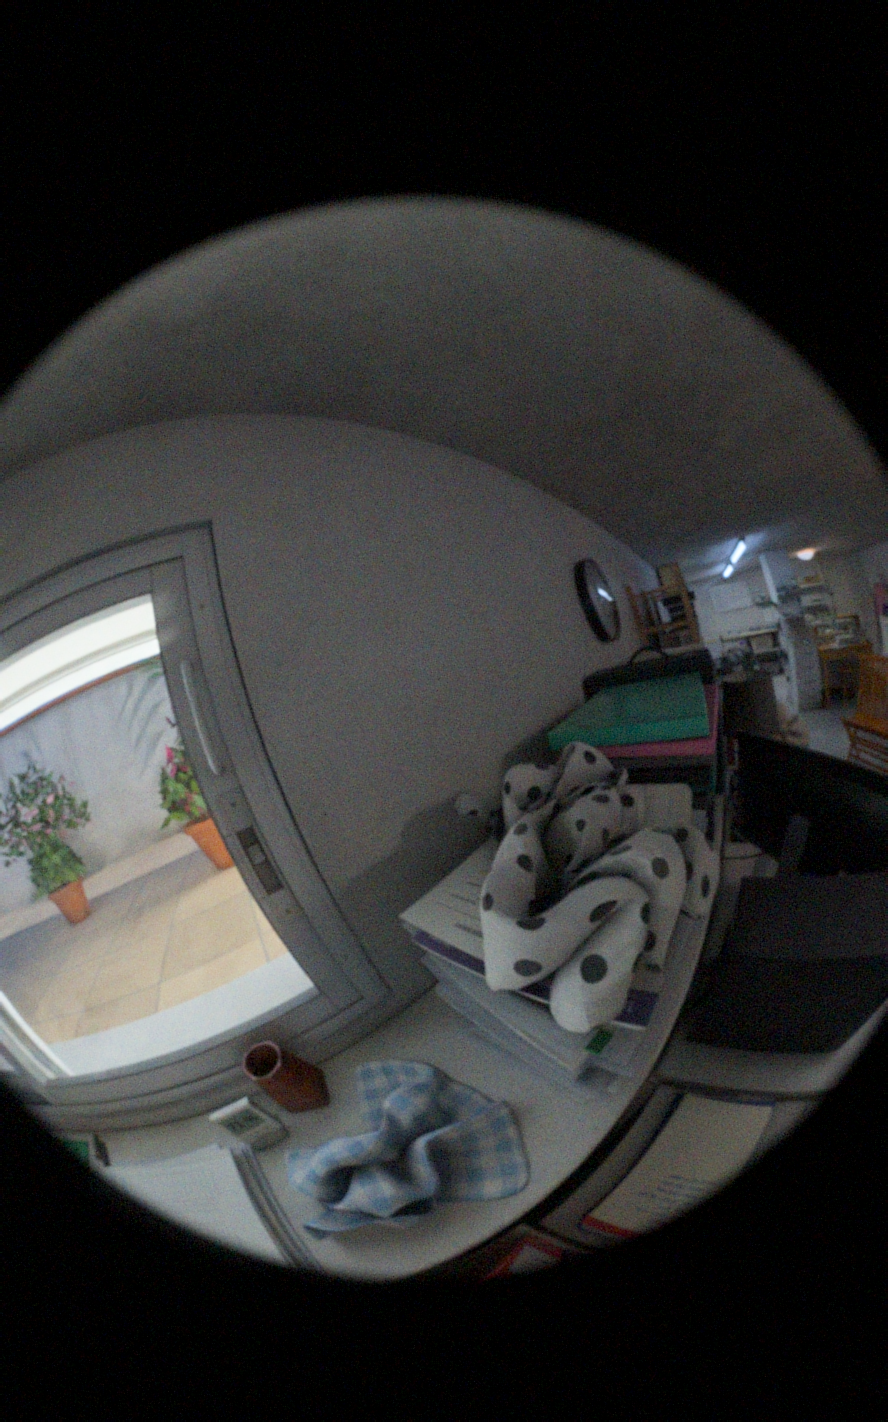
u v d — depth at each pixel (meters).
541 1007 0.150
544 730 0.620
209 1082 0.182
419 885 0.412
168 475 0.219
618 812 0.226
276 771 0.316
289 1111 0.181
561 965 0.146
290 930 0.316
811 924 0.122
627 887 0.134
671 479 0.683
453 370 0.291
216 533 0.273
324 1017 0.317
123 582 0.219
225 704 0.296
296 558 0.337
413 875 0.408
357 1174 0.082
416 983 0.393
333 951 0.339
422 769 0.430
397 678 0.416
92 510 0.160
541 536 0.733
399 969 0.380
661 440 0.455
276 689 0.321
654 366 0.180
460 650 0.491
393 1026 0.340
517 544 0.643
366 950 0.354
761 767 0.448
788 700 2.210
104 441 0.132
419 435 0.477
